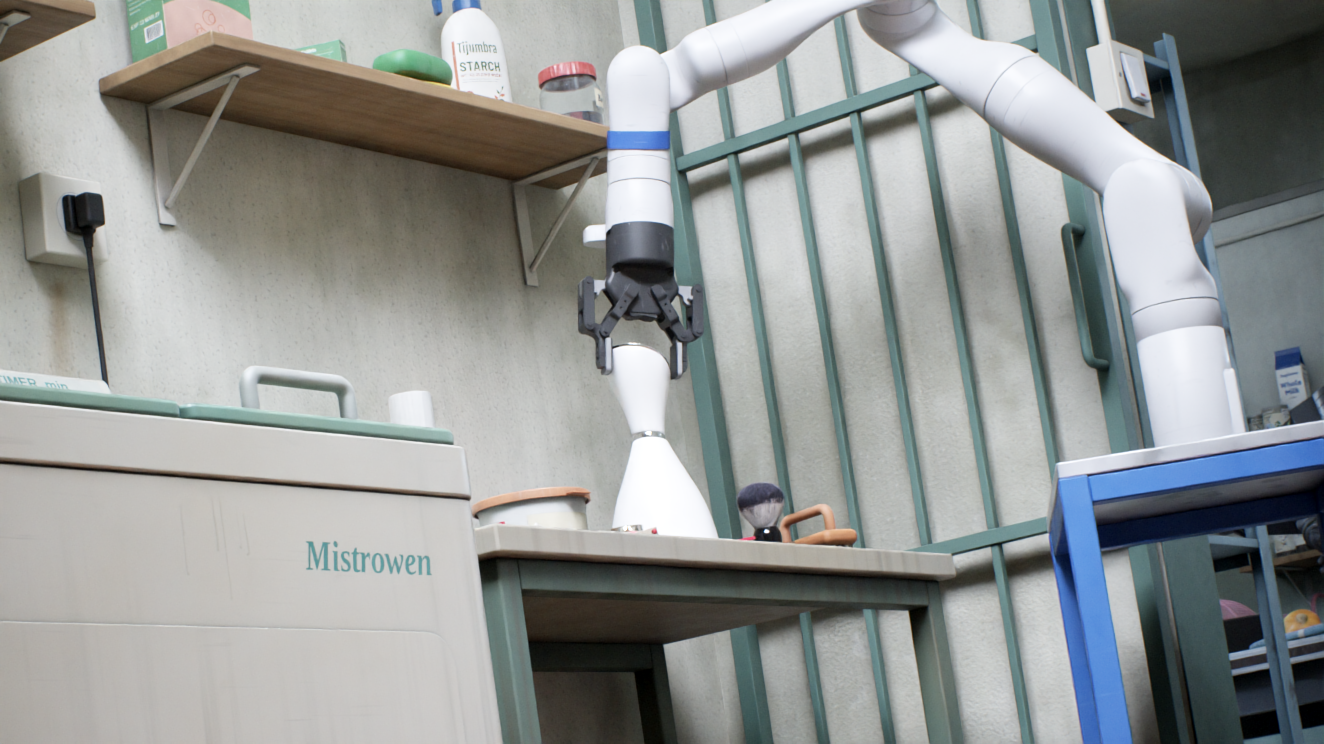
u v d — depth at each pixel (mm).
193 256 3150
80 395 2212
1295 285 7609
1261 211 7682
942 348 3558
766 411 3714
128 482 2219
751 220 3745
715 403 3718
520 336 3568
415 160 3486
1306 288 7589
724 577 2986
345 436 2421
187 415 2306
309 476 2375
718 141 3785
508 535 2703
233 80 3073
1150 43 10235
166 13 3075
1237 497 3175
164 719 2190
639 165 3247
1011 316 3501
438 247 3483
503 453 3491
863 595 3185
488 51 3485
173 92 3115
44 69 3037
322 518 2380
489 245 3561
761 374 3675
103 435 2206
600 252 3739
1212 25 10117
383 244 3404
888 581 3232
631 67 3253
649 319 3247
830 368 3611
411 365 3395
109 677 2156
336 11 3434
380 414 3332
